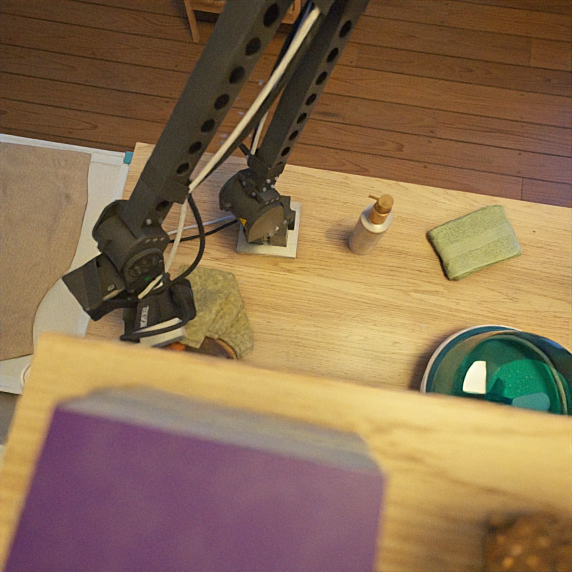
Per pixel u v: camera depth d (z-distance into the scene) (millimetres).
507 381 678
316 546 104
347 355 712
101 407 119
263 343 715
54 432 109
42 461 108
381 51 1711
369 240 649
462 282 738
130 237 416
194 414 131
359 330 720
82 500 106
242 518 105
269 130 471
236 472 107
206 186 773
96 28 1730
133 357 178
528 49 1715
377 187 774
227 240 752
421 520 166
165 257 745
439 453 171
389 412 174
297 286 735
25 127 1635
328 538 104
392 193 771
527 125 1645
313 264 743
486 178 1599
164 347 622
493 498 167
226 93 323
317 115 1650
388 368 707
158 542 104
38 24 1729
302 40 301
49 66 1690
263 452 108
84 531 105
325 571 103
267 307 728
